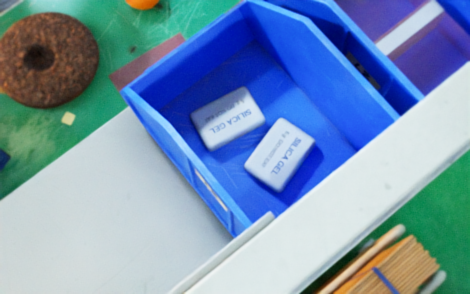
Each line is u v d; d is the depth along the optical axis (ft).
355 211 0.994
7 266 1.950
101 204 2.003
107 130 2.071
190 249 1.961
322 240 0.982
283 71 2.101
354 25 1.718
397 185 1.005
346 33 1.758
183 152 1.631
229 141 2.007
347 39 1.802
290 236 0.984
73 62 3.867
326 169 2.006
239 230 1.827
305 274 0.968
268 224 1.024
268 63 2.109
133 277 1.939
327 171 2.004
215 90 2.083
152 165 2.037
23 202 2.006
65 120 3.851
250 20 2.061
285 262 0.973
